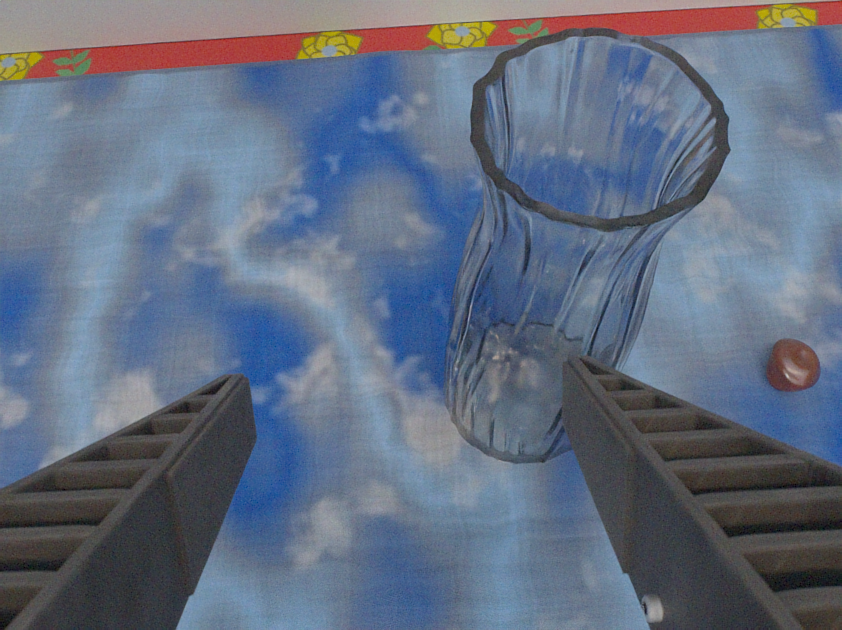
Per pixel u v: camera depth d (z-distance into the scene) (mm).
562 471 344
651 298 384
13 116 456
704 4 480
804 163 421
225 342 379
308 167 430
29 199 426
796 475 88
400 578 322
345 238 406
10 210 422
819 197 410
